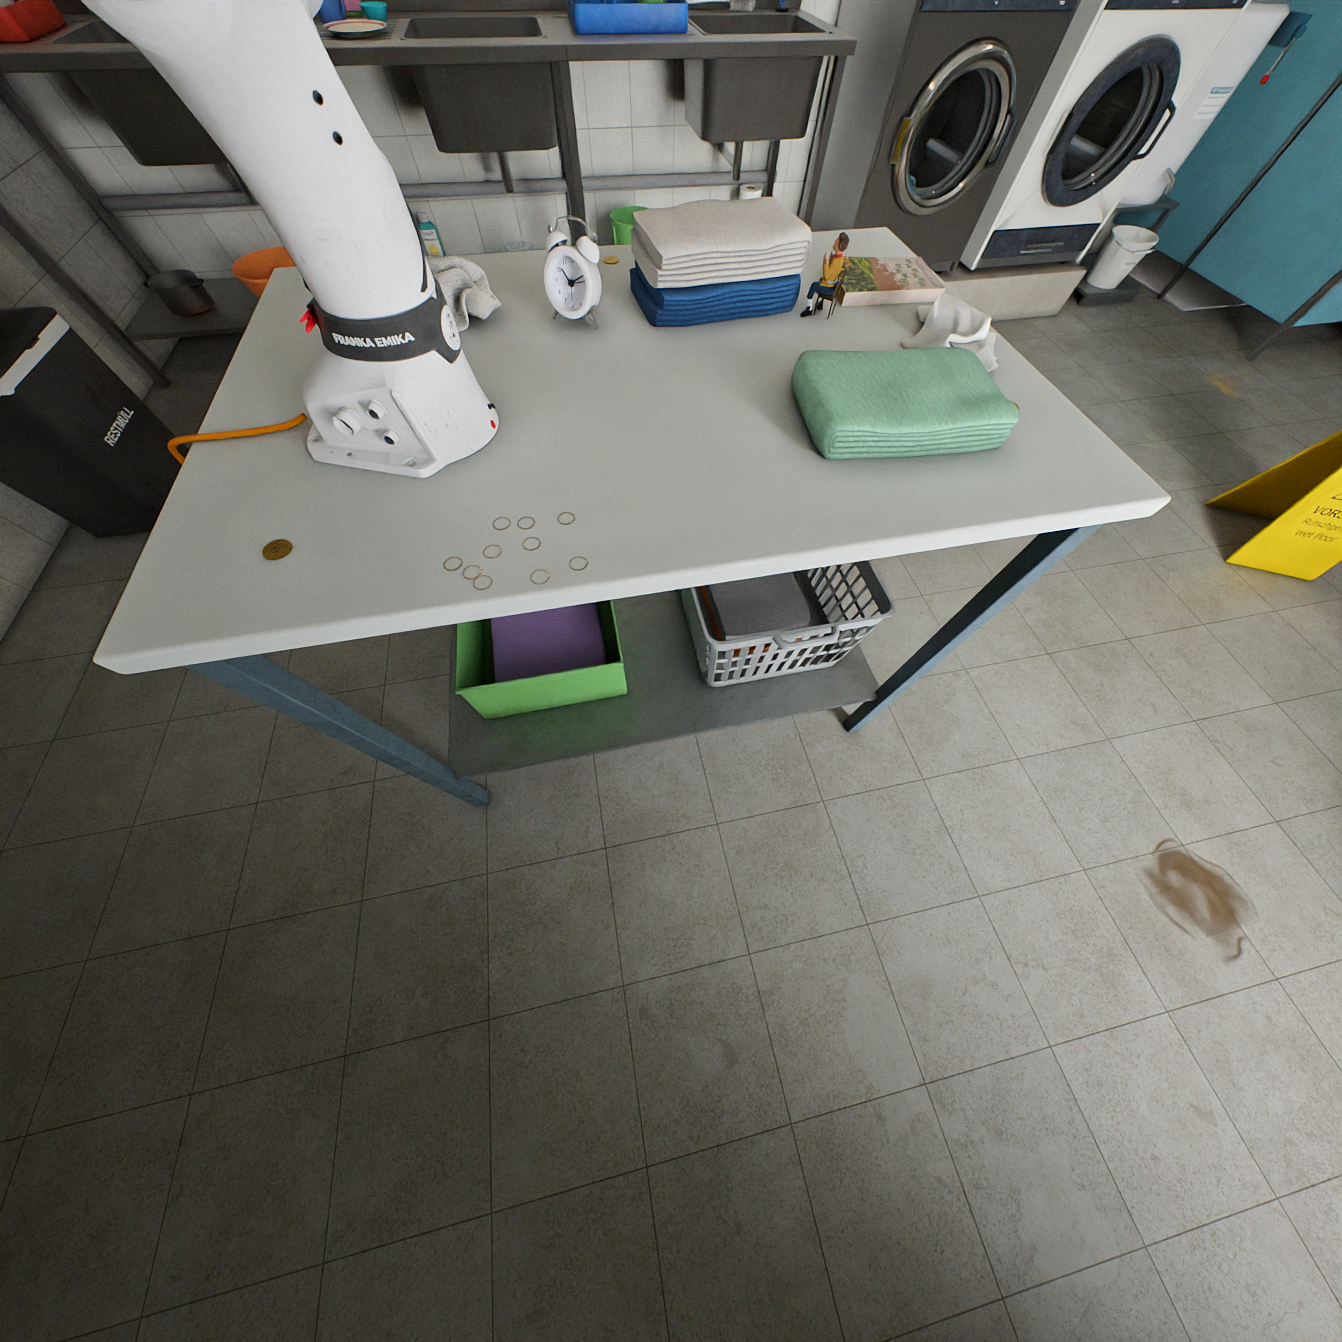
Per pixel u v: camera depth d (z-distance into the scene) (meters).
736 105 1.677
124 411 1.466
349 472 0.510
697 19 1.710
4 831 1.118
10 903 1.044
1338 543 1.480
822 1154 0.865
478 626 1.116
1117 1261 0.805
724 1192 0.839
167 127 1.469
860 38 1.737
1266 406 2.083
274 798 1.167
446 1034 0.943
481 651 1.105
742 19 1.731
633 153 2.071
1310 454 1.468
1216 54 1.908
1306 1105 0.911
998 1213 0.831
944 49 1.575
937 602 1.507
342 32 1.395
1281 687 1.372
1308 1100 0.914
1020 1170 0.859
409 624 0.433
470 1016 0.958
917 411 0.508
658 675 1.111
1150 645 1.438
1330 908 1.084
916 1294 0.783
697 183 2.167
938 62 1.599
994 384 0.539
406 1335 0.753
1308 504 1.435
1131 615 1.494
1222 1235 0.823
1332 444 1.420
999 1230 0.821
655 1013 0.965
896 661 1.394
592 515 0.484
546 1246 0.803
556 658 1.050
